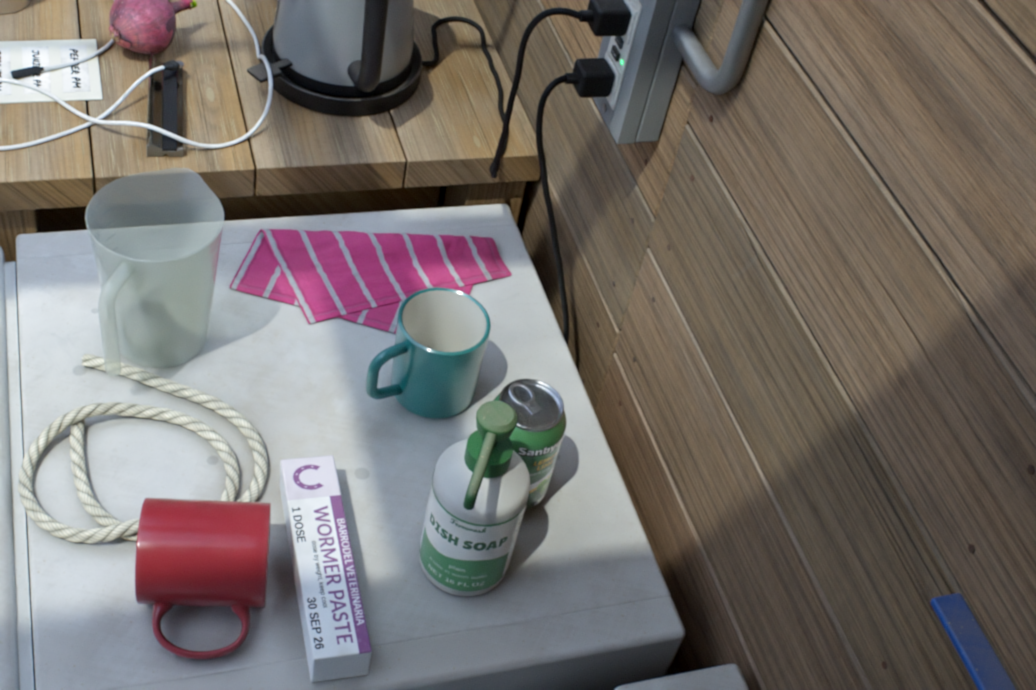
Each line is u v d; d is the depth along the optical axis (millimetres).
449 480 978
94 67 1371
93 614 980
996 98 715
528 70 1446
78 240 1256
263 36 1468
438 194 1518
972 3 726
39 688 931
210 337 1198
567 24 1320
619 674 1080
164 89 1352
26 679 950
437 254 1322
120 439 1099
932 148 773
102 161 1272
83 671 946
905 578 840
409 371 1140
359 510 1092
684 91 1082
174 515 960
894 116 807
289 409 1155
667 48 1061
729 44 960
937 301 782
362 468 1123
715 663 1125
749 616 1056
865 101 835
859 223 854
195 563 948
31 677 952
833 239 886
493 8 1544
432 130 1400
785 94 929
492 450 965
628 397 1259
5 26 1398
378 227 1346
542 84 1407
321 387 1180
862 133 842
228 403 1147
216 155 1308
